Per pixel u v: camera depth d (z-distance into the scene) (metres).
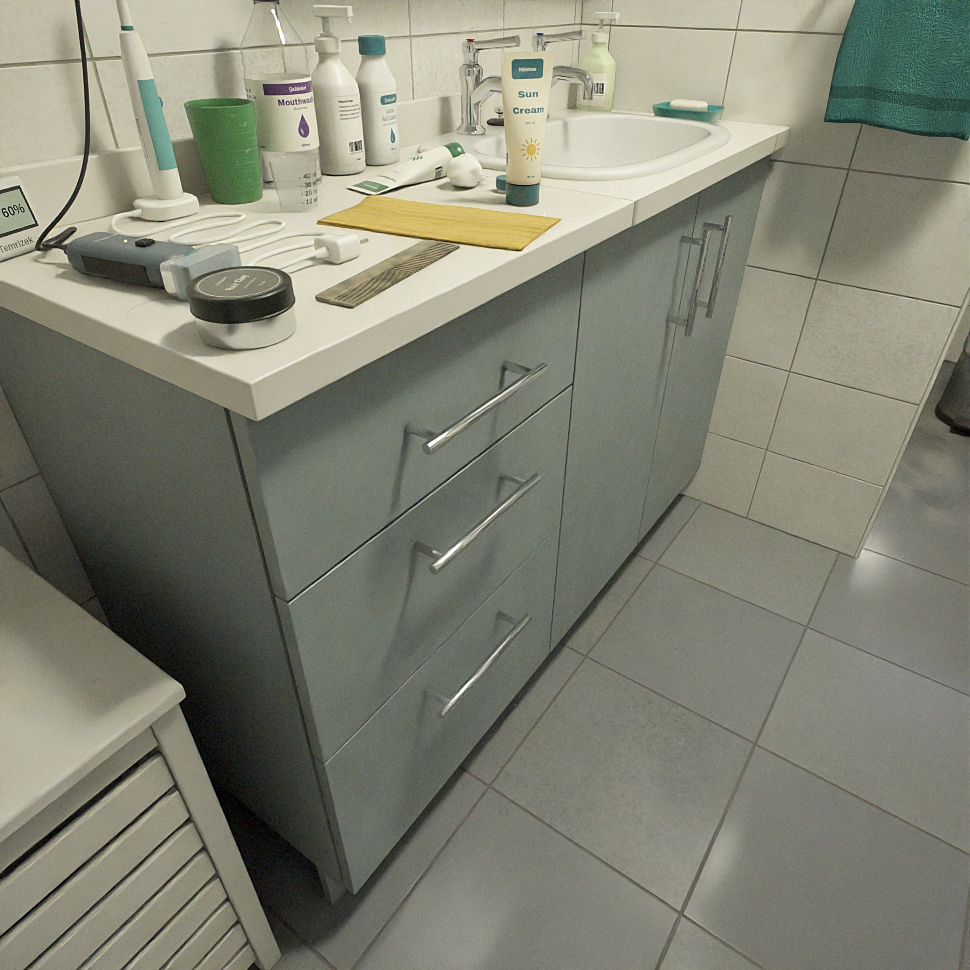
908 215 1.223
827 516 1.586
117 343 0.525
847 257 1.310
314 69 0.869
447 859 1.044
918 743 1.209
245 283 0.488
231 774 0.965
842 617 1.448
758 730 1.228
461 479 0.759
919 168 1.182
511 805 1.113
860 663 1.350
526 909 0.988
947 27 1.023
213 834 0.722
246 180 0.788
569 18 1.350
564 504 1.041
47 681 0.597
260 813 0.976
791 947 0.952
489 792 1.130
